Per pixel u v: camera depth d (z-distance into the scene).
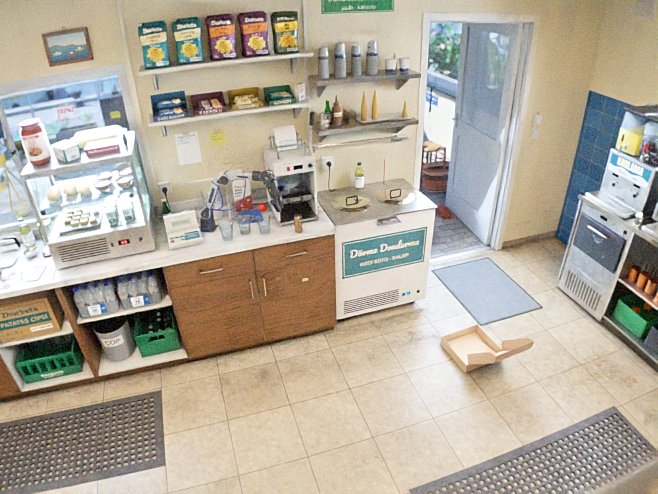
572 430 2.551
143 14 2.392
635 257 3.003
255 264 2.820
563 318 3.417
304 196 2.888
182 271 2.683
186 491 2.326
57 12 2.233
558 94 3.562
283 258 2.862
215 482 2.375
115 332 2.864
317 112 3.038
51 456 2.478
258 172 2.597
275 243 2.758
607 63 3.380
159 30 2.292
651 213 2.973
